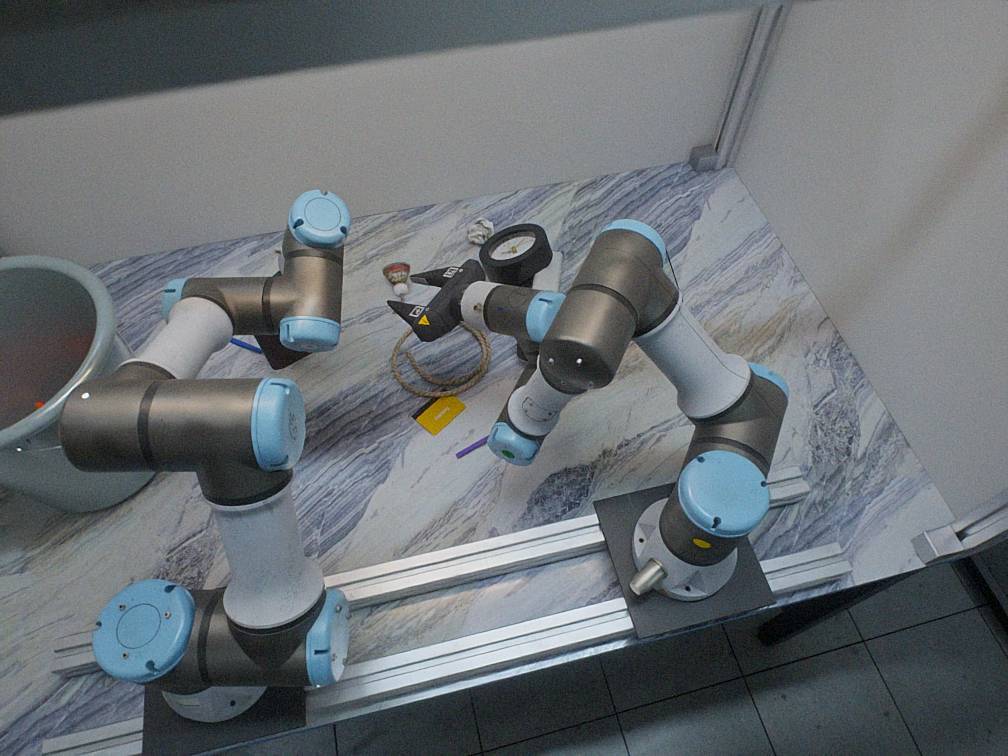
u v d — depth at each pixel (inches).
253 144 41.00
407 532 35.24
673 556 29.46
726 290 44.00
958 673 56.68
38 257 31.78
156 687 24.28
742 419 27.77
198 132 39.46
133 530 35.42
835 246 40.60
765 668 57.10
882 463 37.14
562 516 35.65
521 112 43.69
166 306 26.41
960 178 30.70
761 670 57.09
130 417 19.17
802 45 39.72
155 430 19.13
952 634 58.41
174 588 24.00
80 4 3.84
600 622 31.42
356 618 32.88
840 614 59.45
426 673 30.02
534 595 33.41
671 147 49.39
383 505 36.07
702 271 44.92
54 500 33.37
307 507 36.05
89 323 34.90
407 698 30.91
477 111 42.84
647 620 30.95
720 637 58.51
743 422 27.81
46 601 33.42
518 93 42.43
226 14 3.96
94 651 22.84
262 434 19.16
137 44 3.98
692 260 45.46
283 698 29.29
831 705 55.47
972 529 32.76
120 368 21.32
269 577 22.07
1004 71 27.46
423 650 30.55
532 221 47.61
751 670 57.02
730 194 48.95
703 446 27.84
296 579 22.89
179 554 34.69
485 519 35.59
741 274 44.75
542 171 48.41
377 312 43.26
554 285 41.83
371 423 38.82
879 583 39.67
